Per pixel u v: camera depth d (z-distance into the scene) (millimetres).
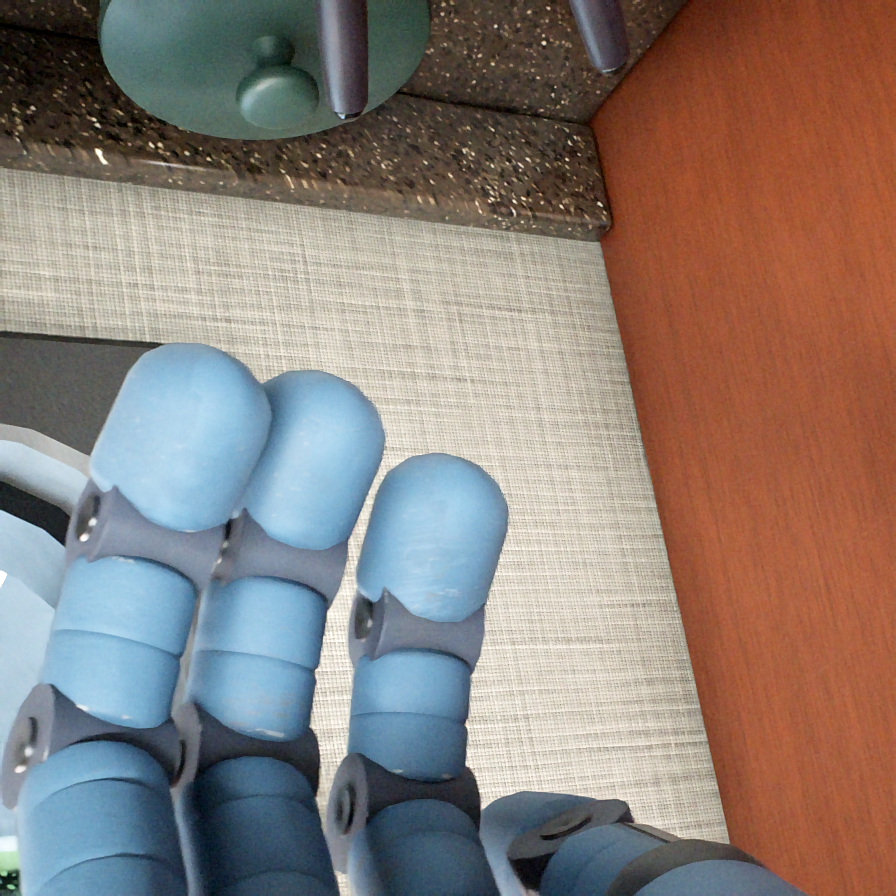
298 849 149
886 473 588
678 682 697
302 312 666
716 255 678
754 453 657
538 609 674
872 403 594
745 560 664
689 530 699
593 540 701
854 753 607
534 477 697
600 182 748
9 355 586
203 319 642
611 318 750
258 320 655
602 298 752
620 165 742
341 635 624
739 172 662
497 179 718
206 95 553
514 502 687
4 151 606
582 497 706
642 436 730
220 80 546
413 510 166
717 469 680
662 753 680
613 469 720
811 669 628
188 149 642
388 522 168
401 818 161
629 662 688
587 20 408
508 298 724
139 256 637
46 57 624
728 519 674
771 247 645
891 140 582
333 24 395
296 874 146
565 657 673
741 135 661
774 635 648
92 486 155
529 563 680
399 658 168
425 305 699
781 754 646
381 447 167
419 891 153
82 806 137
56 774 141
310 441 160
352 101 414
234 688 160
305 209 685
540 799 175
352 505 166
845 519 609
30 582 652
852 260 602
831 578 617
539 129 741
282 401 161
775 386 644
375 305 686
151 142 634
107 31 516
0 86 610
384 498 169
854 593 605
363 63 407
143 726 149
